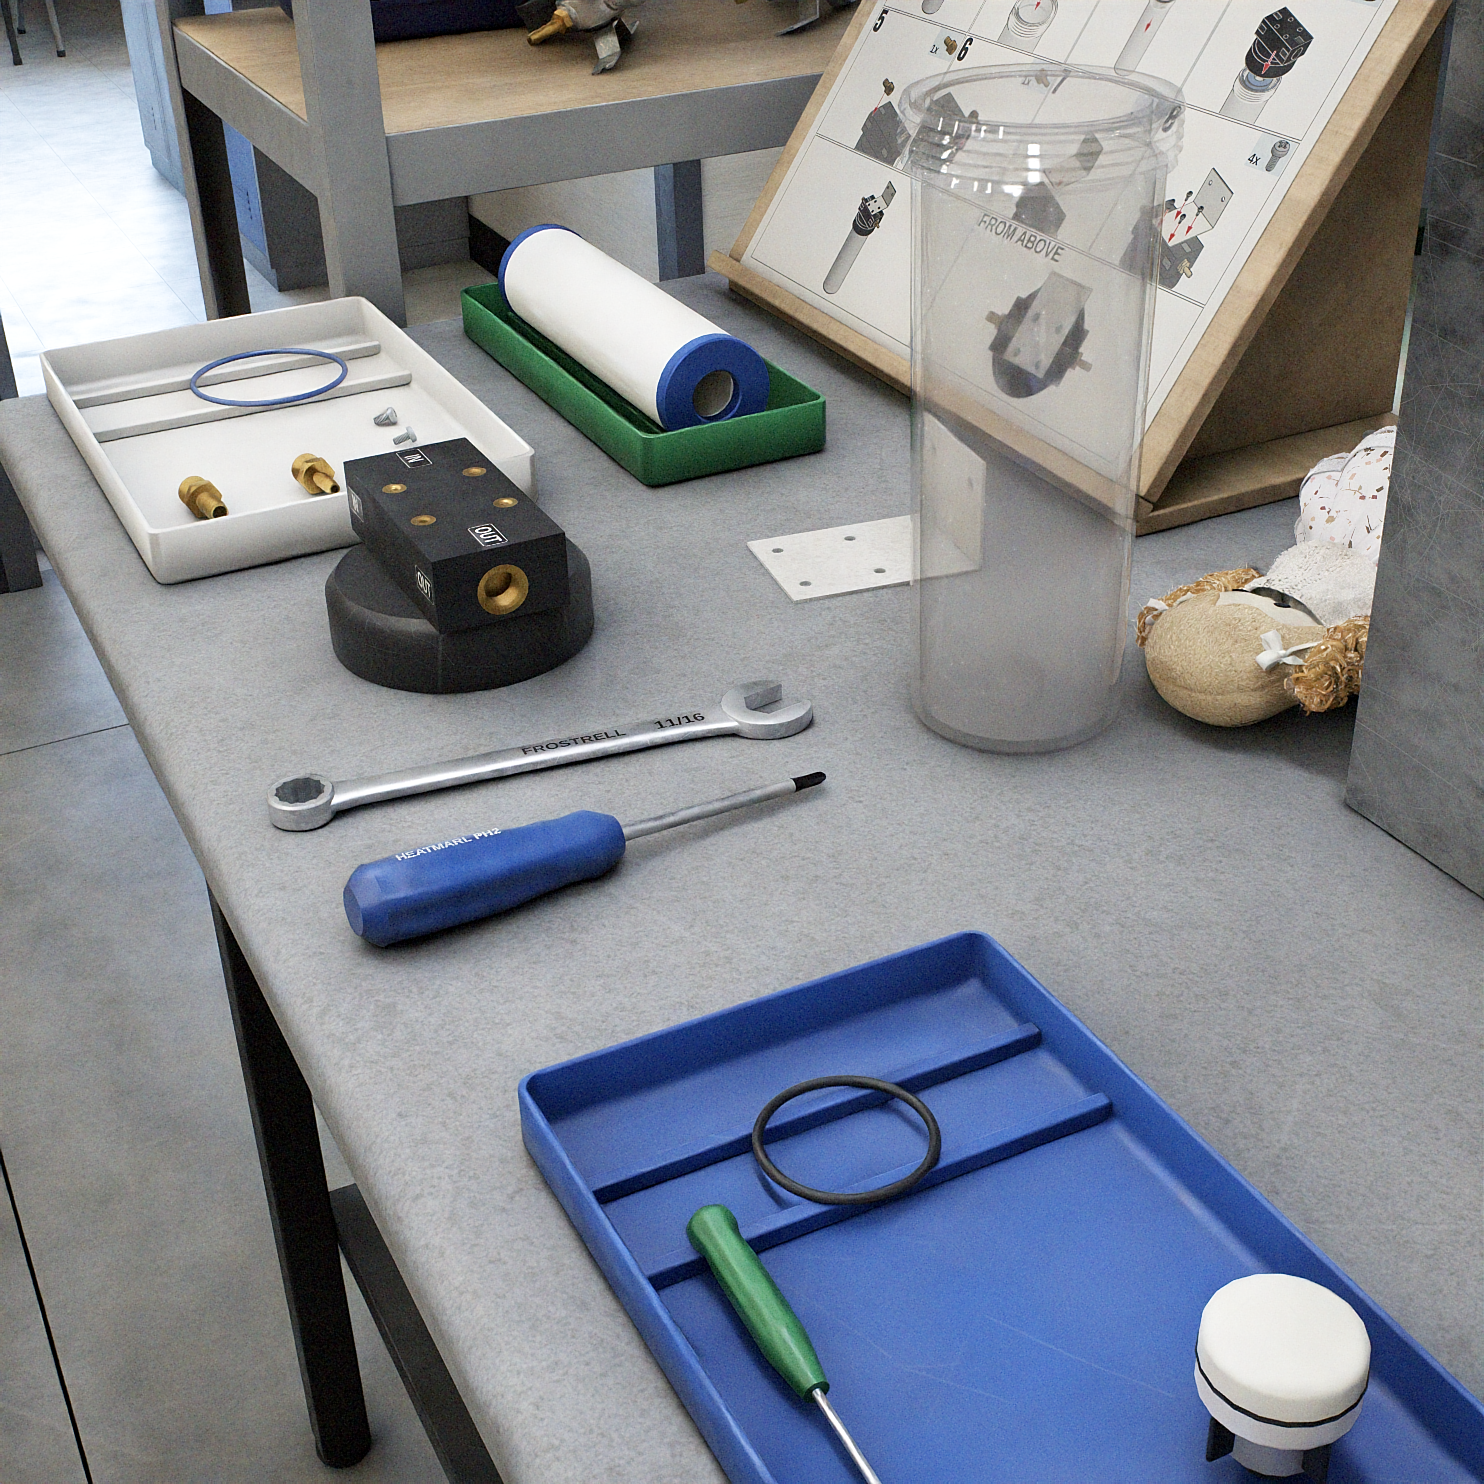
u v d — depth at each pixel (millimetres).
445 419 1173
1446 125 666
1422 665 740
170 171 5038
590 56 1448
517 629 893
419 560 873
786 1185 606
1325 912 739
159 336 1242
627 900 758
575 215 3859
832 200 1284
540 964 726
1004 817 800
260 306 4230
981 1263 590
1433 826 757
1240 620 826
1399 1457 527
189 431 1169
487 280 4336
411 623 887
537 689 900
